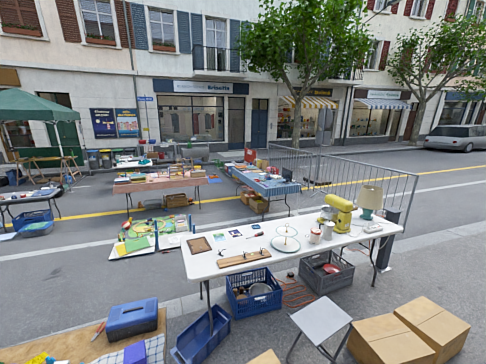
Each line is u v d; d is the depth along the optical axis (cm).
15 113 498.0
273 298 202.1
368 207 221.5
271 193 379.8
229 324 182.3
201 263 163.1
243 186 620.1
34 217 382.9
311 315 150.3
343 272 227.9
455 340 161.4
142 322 180.7
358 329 162.6
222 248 182.0
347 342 173.2
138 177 405.2
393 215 239.5
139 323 180.1
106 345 176.4
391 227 215.5
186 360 164.7
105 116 952.2
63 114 576.2
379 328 163.7
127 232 372.0
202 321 185.1
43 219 388.6
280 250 175.8
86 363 164.6
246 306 199.4
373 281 233.4
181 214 438.0
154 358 166.2
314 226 217.9
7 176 637.5
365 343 155.5
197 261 165.4
